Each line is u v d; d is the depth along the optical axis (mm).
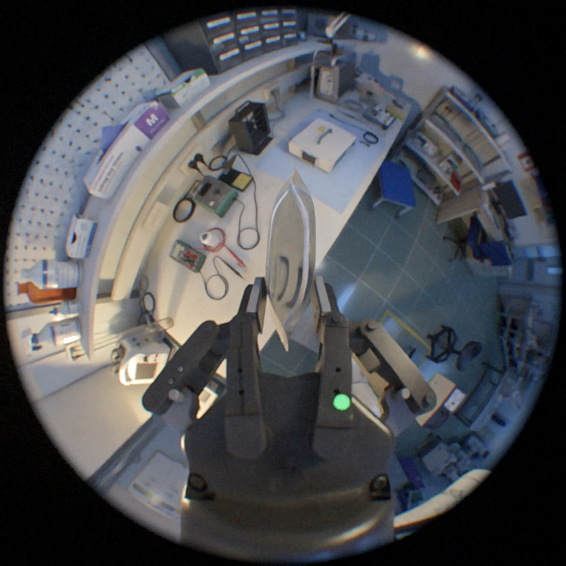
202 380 70
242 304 99
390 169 1061
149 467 459
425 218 1387
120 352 494
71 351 260
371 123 545
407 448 1568
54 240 131
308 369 1560
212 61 108
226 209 596
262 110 398
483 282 1336
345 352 60
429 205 1368
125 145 138
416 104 545
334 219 599
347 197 588
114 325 579
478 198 651
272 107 572
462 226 1332
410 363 55
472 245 928
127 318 677
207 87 167
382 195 1137
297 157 588
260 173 603
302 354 1554
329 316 82
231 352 62
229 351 63
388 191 1086
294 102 562
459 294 1397
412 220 1404
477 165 473
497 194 472
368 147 561
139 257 532
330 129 465
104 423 267
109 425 283
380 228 1440
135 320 759
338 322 78
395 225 1425
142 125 135
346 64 259
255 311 89
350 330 80
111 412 355
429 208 1372
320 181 590
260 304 97
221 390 699
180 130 363
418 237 1411
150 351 602
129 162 176
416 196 1377
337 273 1493
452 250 1376
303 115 568
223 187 536
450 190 1165
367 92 492
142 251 533
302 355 1555
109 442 204
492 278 1304
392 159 1274
